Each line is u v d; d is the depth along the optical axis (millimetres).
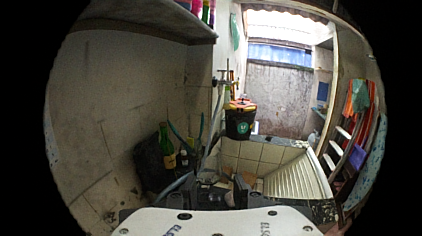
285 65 2074
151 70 427
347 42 881
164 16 280
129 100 360
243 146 890
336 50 1043
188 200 99
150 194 450
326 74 1843
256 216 55
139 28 305
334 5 579
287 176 718
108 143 297
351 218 546
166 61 495
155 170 414
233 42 1135
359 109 787
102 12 142
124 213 64
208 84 650
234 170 980
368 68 759
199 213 62
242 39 1629
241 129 814
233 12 995
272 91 2323
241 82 1954
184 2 268
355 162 803
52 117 115
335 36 968
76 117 193
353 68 973
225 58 808
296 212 52
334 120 1305
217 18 563
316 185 481
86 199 193
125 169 361
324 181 447
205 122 724
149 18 274
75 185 169
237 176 128
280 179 747
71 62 145
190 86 684
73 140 185
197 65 635
